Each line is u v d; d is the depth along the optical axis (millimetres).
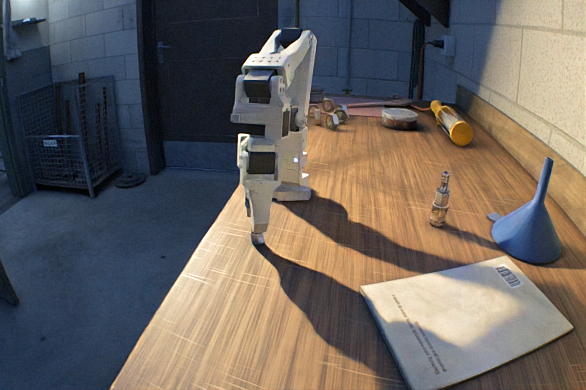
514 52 754
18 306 1381
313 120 994
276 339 316
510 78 795
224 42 2516
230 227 495
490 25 900
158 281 1692
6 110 2171
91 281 1643
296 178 540
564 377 227
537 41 621
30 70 2374
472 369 259
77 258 1810
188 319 335
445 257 424
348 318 339
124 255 1872
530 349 265
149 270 1767
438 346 290
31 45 2316
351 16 2159
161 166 2969
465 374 255
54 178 2584
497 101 896
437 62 1627
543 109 625
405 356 284
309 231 487
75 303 1479
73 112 2762
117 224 2169
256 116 401
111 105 2695
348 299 365
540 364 250
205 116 2781
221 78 2635
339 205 553
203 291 375
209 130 2824
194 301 359
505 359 261
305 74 506
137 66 2524
